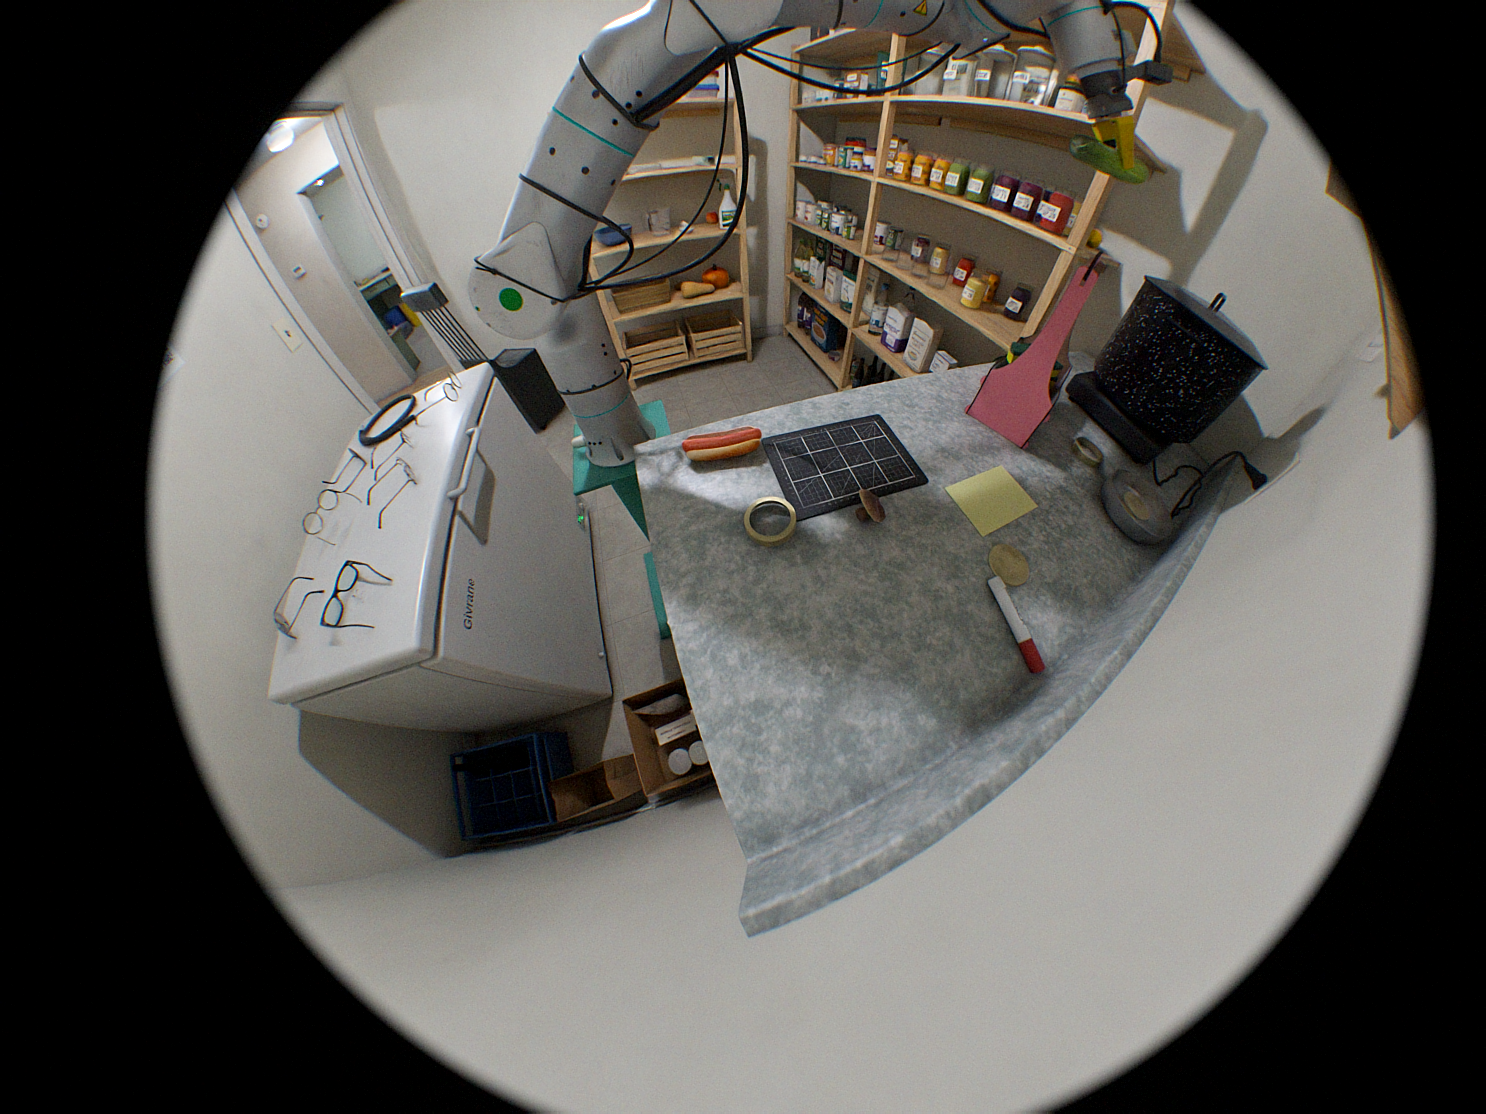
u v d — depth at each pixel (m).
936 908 0.118
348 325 1.477
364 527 0.462
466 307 1.376
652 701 1.064
